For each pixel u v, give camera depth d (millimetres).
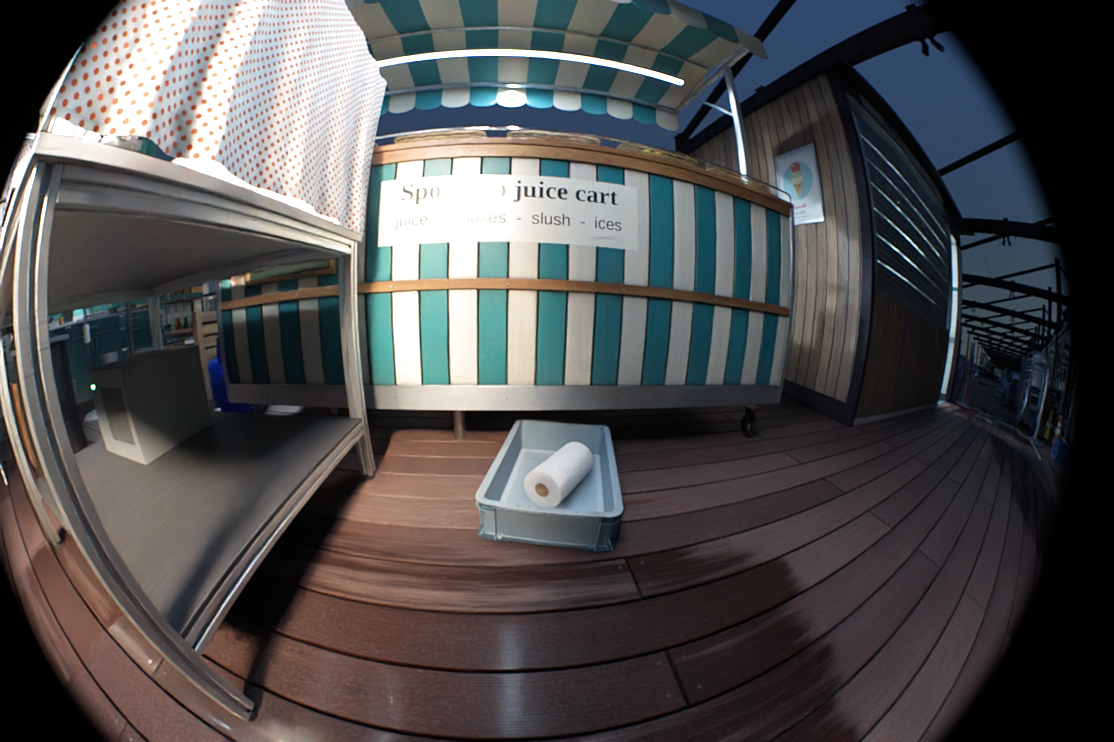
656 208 972
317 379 1050
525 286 1014
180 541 274
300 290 952
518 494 949
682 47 1004
